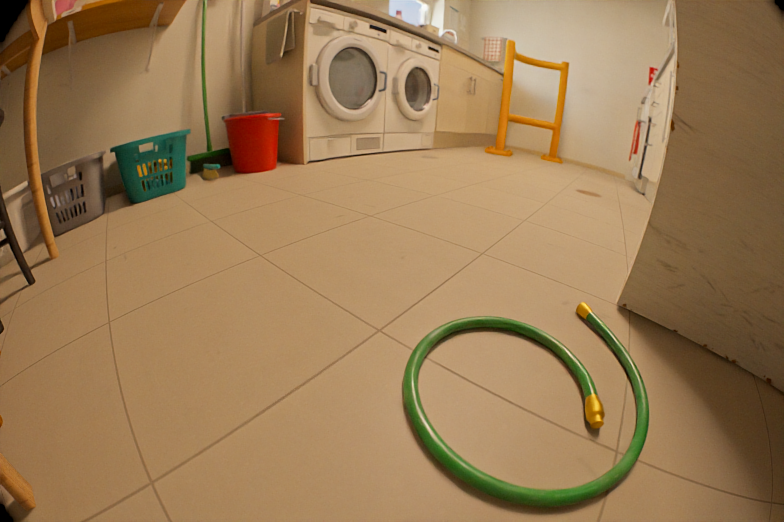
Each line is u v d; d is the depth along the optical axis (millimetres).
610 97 2294
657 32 1587
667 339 343
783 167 141
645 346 333
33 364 183
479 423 247
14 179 481
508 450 220
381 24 1352
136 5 525
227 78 1313
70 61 479
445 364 314
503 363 316
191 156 1220
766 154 161
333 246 559
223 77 1291
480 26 2782
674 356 309
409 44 1549
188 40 1010
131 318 320
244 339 322
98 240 554
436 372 303
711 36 152
